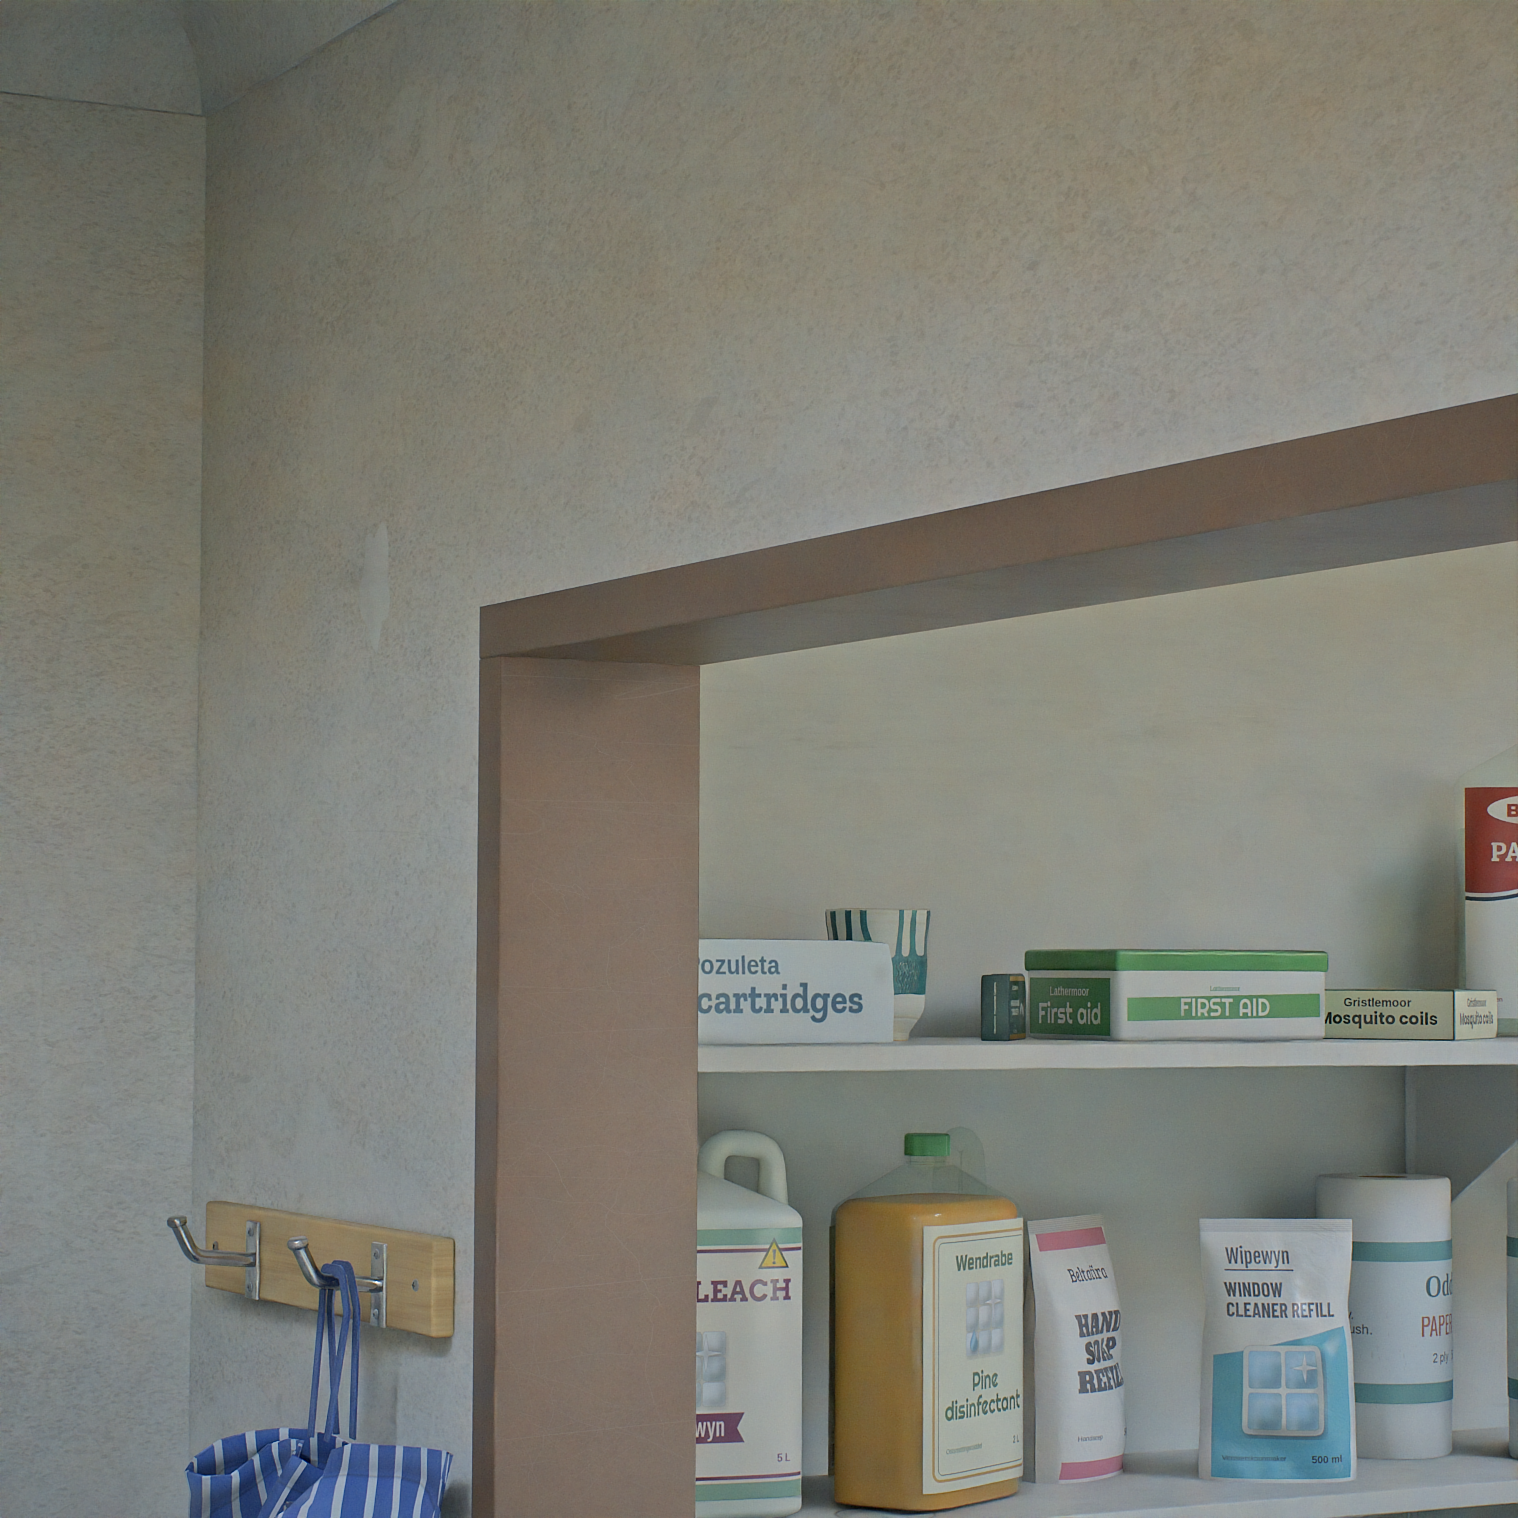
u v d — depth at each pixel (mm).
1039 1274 2846
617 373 2079
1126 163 1634
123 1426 2615
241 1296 2554
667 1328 2220
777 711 2896
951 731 2972
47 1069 2601
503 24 2232
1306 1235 2888
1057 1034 2870
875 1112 2921
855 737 2929
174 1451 2632
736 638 2067
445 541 2284
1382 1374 2988
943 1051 2639
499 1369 2166
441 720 2281
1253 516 1531
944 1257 2680
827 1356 2890
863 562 1814
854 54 1852
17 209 2621
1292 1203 3110
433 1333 2226
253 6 2557
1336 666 3160
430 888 2288
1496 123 1412
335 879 2426
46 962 2605
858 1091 2915
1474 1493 2848
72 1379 2599
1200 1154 3068
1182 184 1596
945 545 1746
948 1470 2675
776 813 2891
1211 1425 2864
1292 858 3128
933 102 1783
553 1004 2194
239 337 2617
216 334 2659
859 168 1844
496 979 2180
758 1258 2644
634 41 2073
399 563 2348
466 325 2266
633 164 2069
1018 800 2999
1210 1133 3074
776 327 1915
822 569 1850
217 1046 2611
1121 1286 3024
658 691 2238
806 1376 2880
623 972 2217
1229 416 1560
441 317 2301
